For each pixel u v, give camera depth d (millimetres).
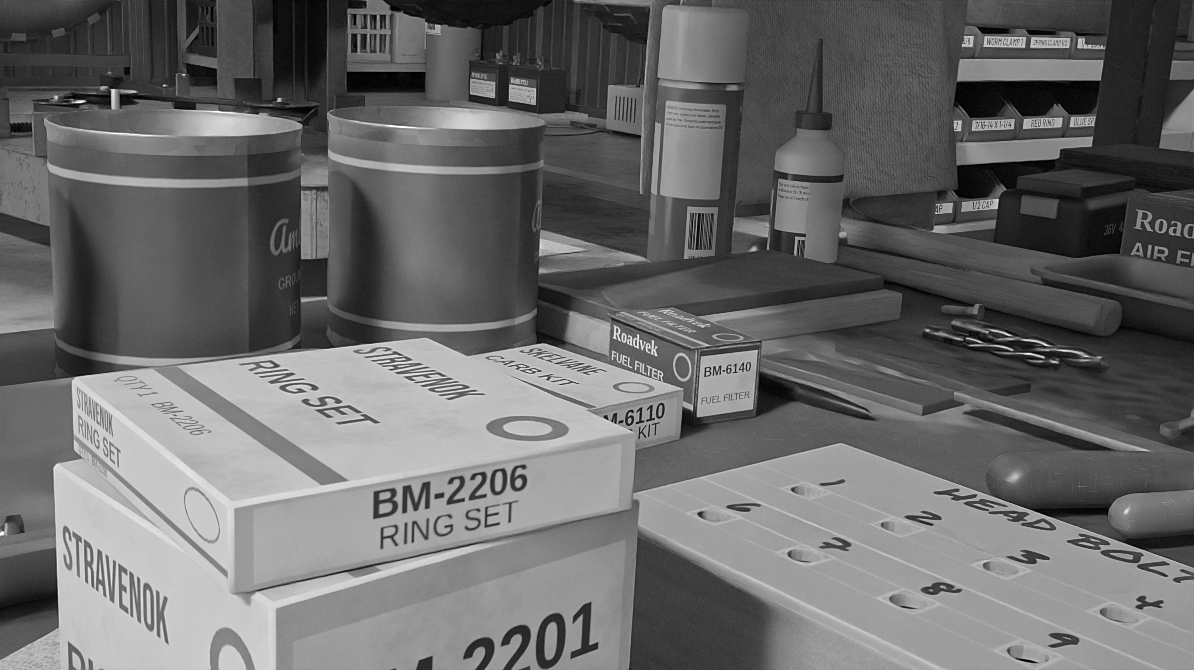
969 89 3220
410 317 819
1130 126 1497
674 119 1063
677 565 454
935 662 382
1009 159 3135
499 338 840
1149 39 1471
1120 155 1366
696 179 1067
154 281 712
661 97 1071
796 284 968
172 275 712
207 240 714
